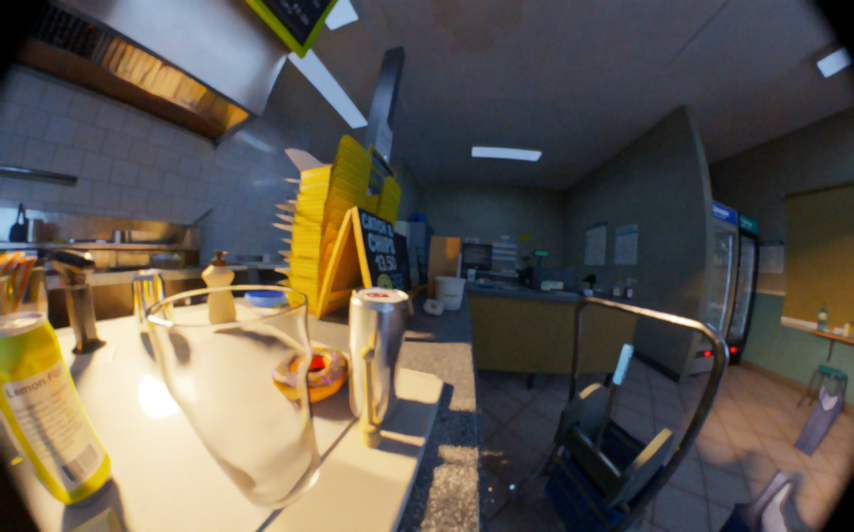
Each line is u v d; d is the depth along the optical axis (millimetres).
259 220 1710
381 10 723
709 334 110
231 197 1325
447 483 102
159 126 505
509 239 3984
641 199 1572
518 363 1225
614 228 2127
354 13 650
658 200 1314
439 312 575
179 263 690
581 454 313
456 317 584
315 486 79
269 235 1879
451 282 643
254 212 1628
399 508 76
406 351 338
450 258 780
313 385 160
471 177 3857
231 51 472
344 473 96
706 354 818
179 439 57
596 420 385
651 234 1456
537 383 1334
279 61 809
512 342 1230
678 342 991
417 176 3793
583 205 2943
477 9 701
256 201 1627
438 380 243
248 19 430
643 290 1557
